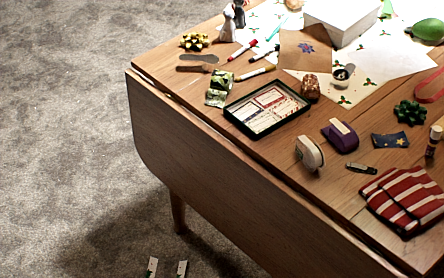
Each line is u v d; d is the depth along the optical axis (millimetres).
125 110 2765
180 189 1888
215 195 1735
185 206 2379
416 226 1334
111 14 3305
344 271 1437
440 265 2184
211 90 1650
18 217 2338
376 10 1864
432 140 1468
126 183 2460
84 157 2561
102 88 2871
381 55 1796
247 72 1741
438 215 1357
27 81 2910
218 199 1734
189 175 1796
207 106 1640
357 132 1571
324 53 1800
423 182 1441
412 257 1302
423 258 1300
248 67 1756
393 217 1354
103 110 2765
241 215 1679
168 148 1813
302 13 1950
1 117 2734
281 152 1521
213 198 1753
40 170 2508
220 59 1782
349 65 1751
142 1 3395
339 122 1537
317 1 1874
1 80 2916
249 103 1643
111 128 2684
